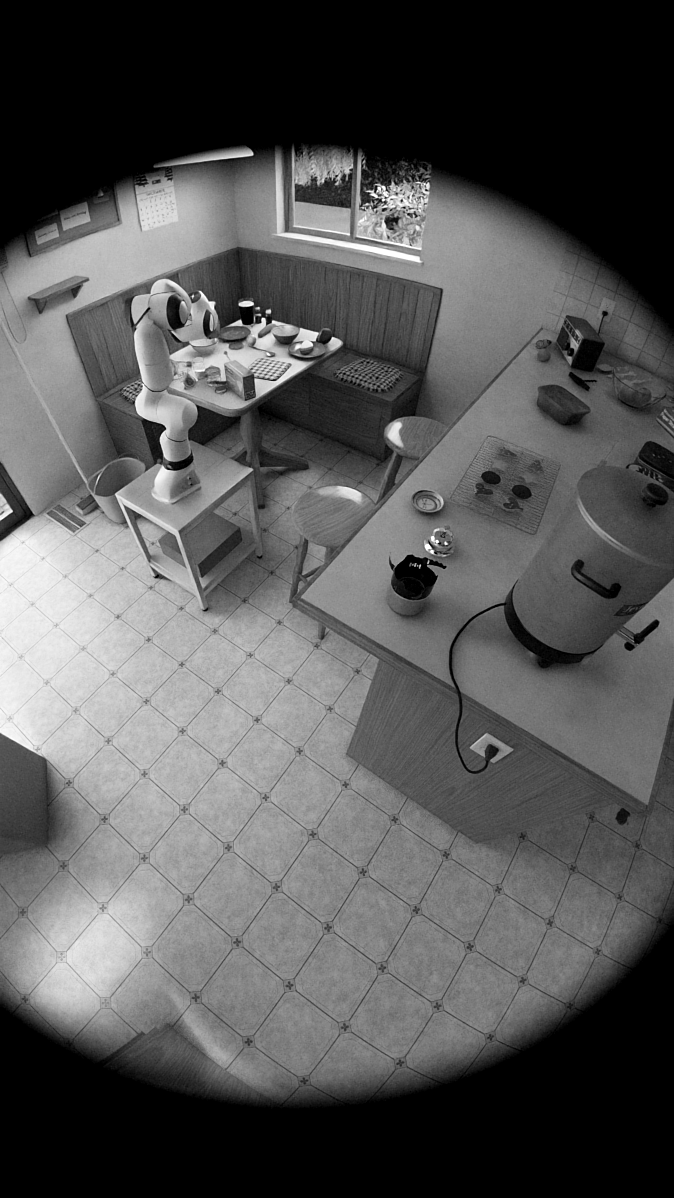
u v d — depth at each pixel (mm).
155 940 1364
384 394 2384
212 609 2117
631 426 1468
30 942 1335
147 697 1863
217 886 1465
